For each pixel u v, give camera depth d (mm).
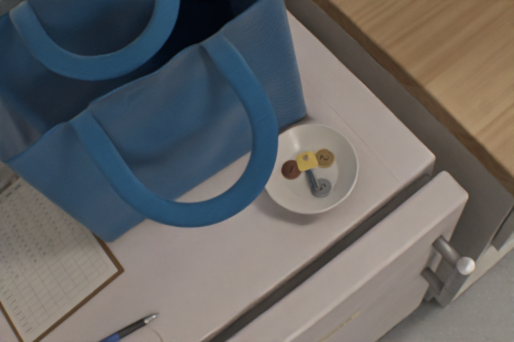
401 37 742
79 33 642
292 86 647
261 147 489
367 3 771
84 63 509
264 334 631
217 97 594
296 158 688
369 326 964
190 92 568
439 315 1407
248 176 496
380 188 669
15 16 524
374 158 684
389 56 736
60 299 678
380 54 754
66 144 517
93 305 672
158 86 525
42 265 699
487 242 836
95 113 510
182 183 683
